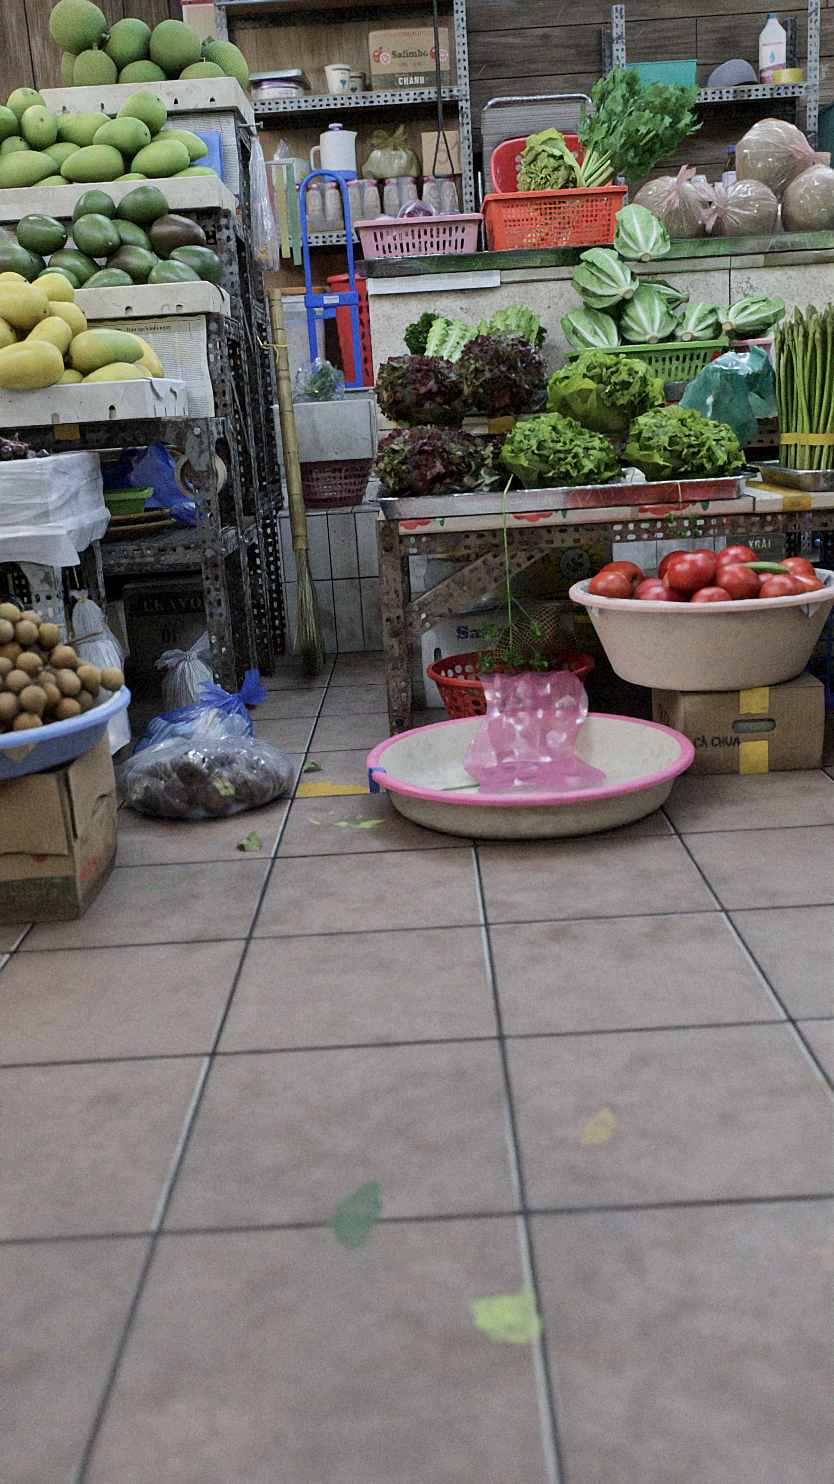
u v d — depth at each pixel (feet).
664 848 6.089
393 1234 3.382
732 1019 4.411
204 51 10.682
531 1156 3.689
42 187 9.645
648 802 6.417
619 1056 4.212
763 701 7.067
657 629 6.885
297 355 15.397
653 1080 4.052
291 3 14.839
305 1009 4.686
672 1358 2.888
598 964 4.901
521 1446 2.672
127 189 9.651
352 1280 3.214
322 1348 2.987
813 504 7.568
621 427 7.972
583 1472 2.598
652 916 5.315
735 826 6.328
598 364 7.769
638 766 7.278
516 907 5.497
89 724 5.464
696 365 9.298
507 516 7.618
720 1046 4.234
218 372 9.125
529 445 7.650
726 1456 2.615
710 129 15.596
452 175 14.653
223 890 5.911
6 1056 4.476
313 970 5.008
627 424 7.983
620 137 10.125
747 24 15.303
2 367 7.550
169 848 6.542
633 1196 3.476
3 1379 2.947
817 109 14.620
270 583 11.438
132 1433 2.772
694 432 7.575
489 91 15.481
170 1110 4.060
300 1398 2.840
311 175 14.003
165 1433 2.766
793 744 7.138
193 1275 3.271
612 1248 3.272
